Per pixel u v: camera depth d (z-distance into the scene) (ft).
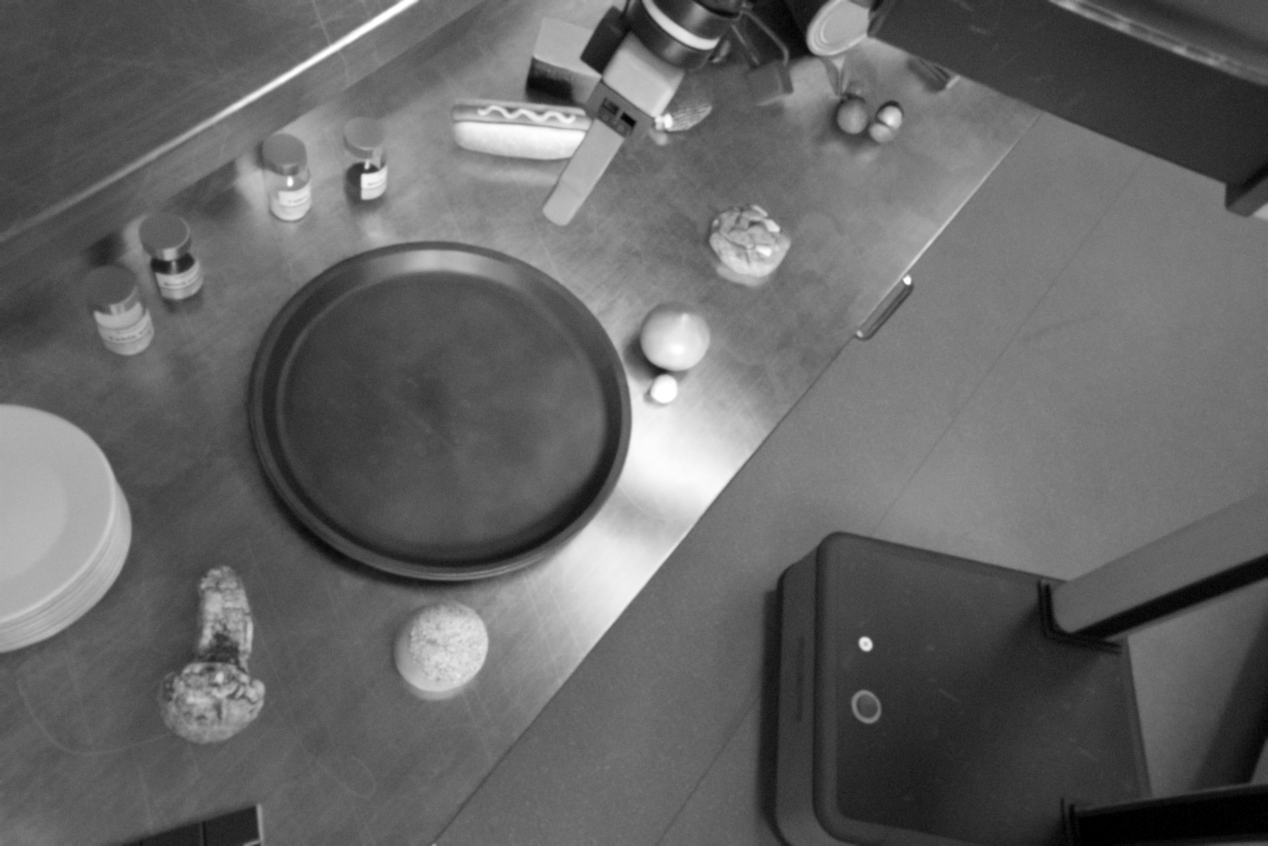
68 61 1.621
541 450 3.186
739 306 3.649
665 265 3.649
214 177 3.242
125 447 2.891
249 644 2.633
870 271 3.876
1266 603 7.336
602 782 5.670
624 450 3.182
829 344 3.672
